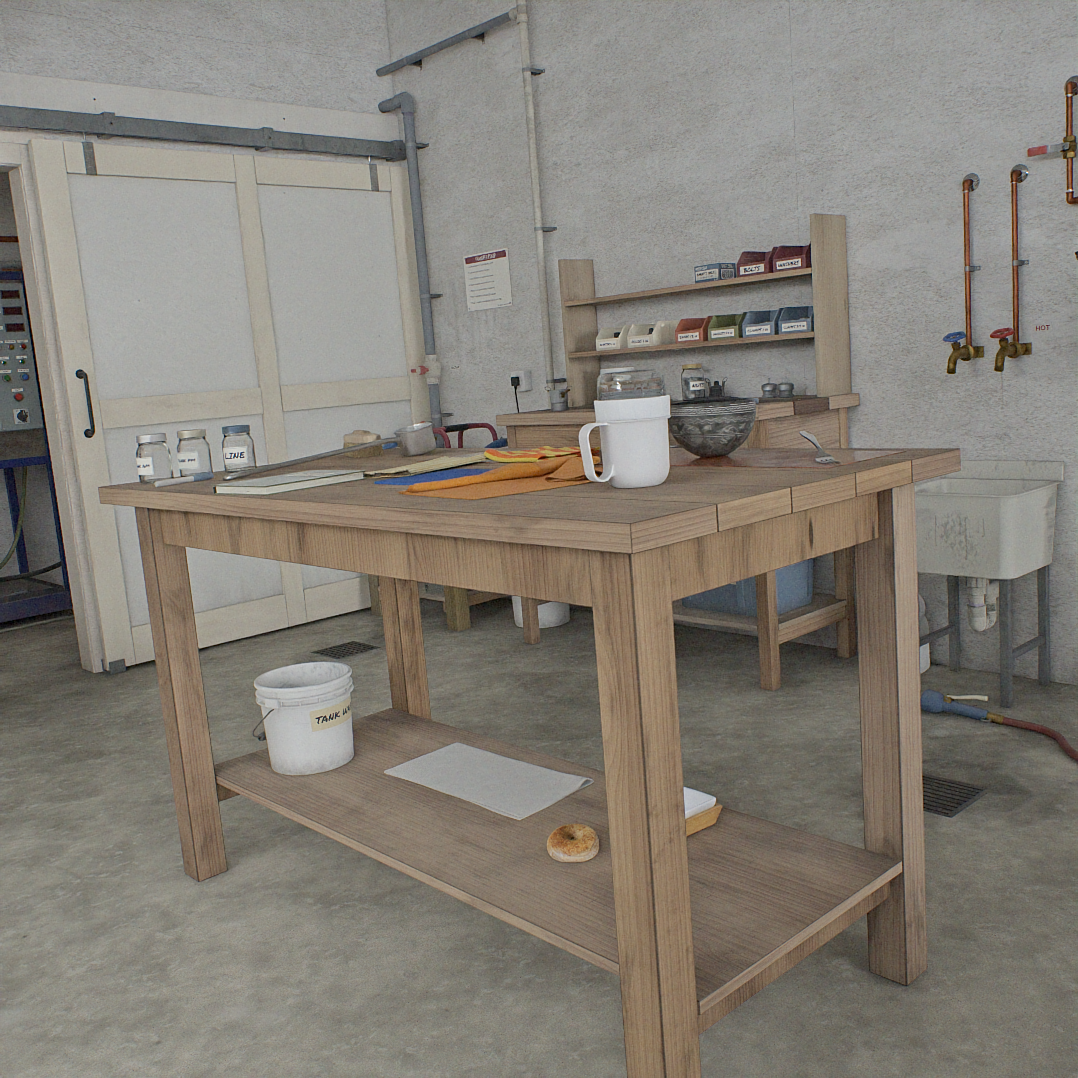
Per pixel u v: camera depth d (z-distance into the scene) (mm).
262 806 2764
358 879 2317
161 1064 1729
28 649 4768
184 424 4389
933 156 3248
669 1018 1364
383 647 4301
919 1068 1577
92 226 4100
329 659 4181
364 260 4914
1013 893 2045
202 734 2345
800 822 2422
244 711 3593
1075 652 3181
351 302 4881
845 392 3540
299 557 1865
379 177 4915
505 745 2416
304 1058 1715
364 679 3863
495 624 4539
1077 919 1938
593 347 4329
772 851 1806
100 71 4146
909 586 1704
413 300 5081
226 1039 1782
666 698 1323
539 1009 1796
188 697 2319
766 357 3791
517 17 4266
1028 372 3148
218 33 4452
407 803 2132
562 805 2063
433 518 1446
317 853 2461
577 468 1698
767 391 3685
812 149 3533
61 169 3992
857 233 3466
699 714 3202
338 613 4906
